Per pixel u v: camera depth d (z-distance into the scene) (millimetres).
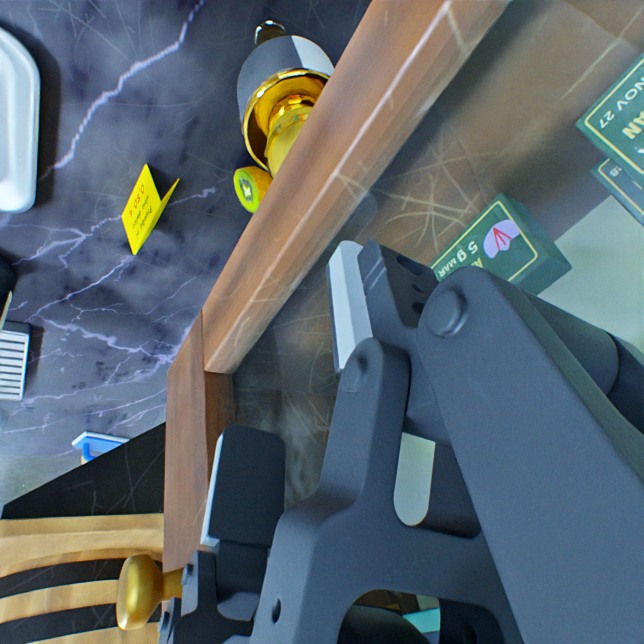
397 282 75
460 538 53
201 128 462
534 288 190
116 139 454
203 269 631
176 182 498
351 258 90
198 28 388
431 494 66
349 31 412
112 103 425
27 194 467
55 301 627
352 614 56
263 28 382
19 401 820
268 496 126
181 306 687
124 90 418
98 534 474
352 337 69
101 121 437
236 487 123
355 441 55
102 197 506
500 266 193
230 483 123
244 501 121
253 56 301
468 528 57
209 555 109
